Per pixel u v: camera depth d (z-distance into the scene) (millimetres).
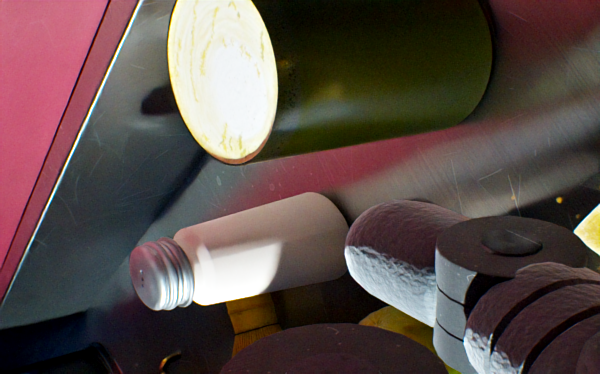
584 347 105
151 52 390
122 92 418
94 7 376
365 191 414
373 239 149
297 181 463
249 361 83
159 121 469
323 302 470
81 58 415
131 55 386
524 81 315
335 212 424
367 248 150
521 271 125
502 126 329
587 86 293
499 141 333
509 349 117
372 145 400
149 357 729
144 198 586
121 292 750
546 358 111
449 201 365
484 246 134
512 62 318
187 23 306
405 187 387
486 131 337
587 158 300
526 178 325
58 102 450
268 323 495
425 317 143
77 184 514
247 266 395
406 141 379
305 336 87
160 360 708
